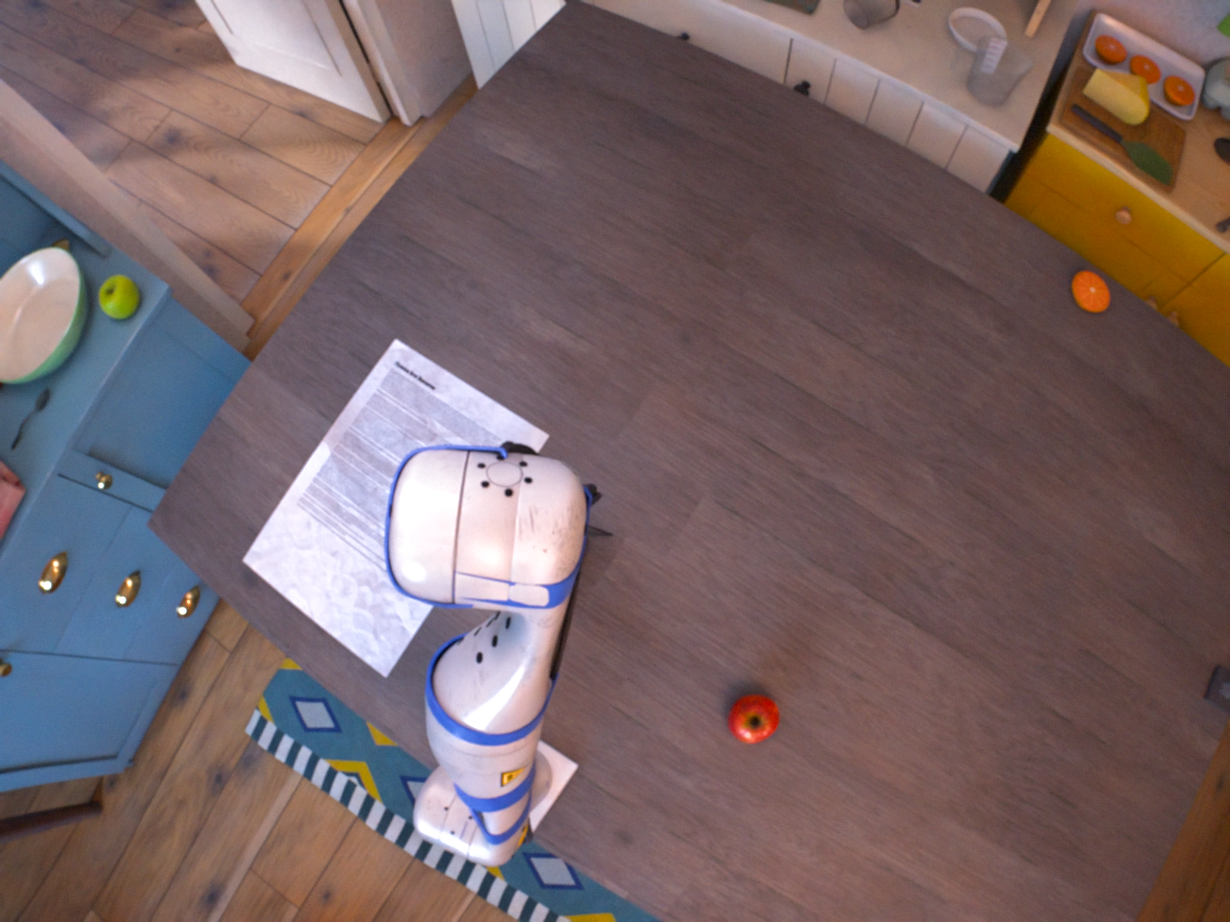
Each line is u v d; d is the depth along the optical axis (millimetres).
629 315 1184
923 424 1121
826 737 1013
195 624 1829
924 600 1055
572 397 1153
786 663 1043
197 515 1130
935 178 1233
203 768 1824
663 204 1233
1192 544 1050
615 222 1227
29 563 1172
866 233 1207
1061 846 946
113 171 2373
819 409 1134
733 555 1084
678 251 1209
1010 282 1178
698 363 1159
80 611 1367
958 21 1287
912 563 1070
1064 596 1044
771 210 1223
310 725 1847
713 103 1286
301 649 1071
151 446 1393
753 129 1268
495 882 1729
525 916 1703
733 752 1014
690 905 960
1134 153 1182
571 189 1248
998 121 1226
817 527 1089
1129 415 1111
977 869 948
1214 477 1076
